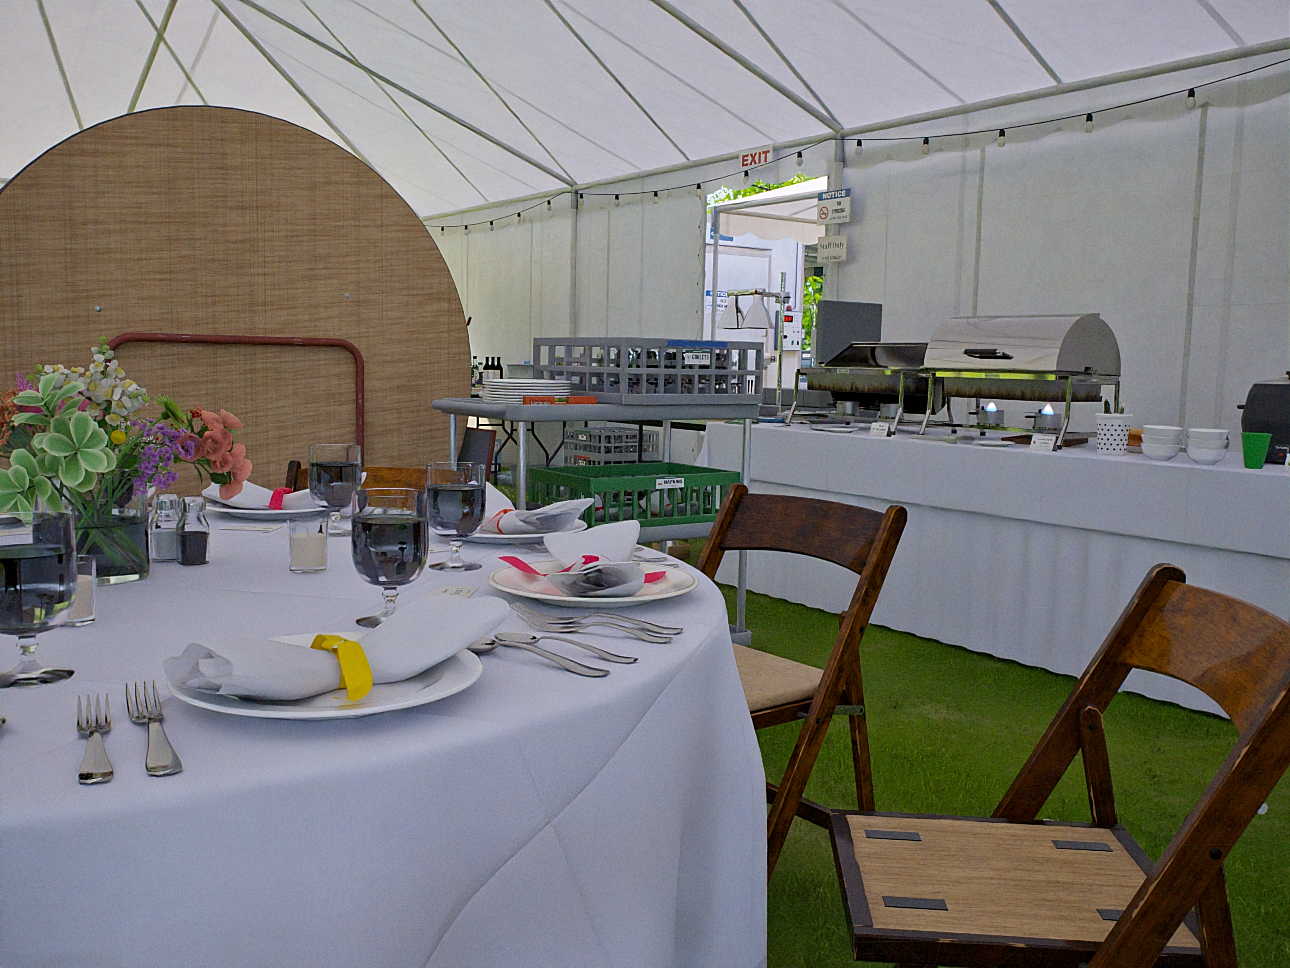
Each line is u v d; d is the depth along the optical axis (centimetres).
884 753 312.9
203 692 88.9
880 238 687.9
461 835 87.6
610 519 338.8
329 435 353.5
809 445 486.3
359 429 355.3
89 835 72.0
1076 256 581.9
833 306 646.3
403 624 99.8
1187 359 536.8
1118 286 563.4
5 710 89.7
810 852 248.7
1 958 71.0
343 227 349.7
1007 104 605.2
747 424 349.8
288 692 86.6
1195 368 534.0
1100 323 422.0
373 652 96.6
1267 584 336.1
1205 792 115.6
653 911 101.3
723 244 996.9
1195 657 140.5
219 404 333.8
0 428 129.3
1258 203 506.8
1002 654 412.2
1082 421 583.4
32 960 72.0
